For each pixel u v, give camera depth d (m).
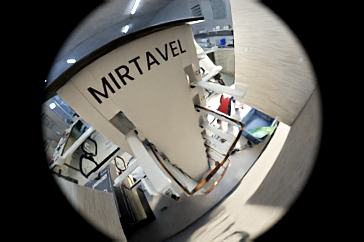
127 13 2.380
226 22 2.110
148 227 0.386
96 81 0.074
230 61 2.480
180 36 0.110
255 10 0.105
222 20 2.145
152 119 0.139
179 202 0.463
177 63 0.127
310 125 0.077
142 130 0.134
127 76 0.093
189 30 0.114
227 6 1.709
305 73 0.103
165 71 0.121
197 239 0.118
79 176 1.740
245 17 0.129
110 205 0.164
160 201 0.492
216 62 2.917
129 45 0.080
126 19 2.883
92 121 0.084
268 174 0.135
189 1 2.288
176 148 0.211
